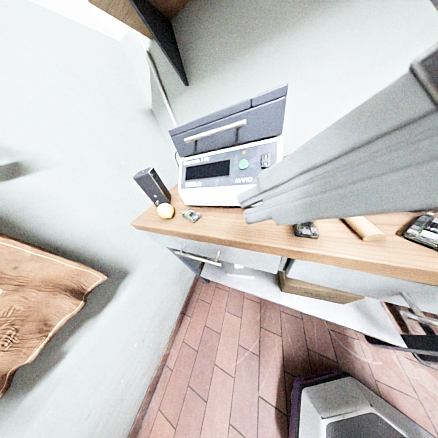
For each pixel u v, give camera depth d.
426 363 0.477
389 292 0.192
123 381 0.473
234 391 0.547
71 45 0.320
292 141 0.460
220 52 0.364
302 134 0.435
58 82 0.302
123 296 0.463
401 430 0.312
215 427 0.494
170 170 0.676
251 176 0.250
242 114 0.224
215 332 0.720
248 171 0.253
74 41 0.325
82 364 0.360
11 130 0.248
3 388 0.216
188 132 0.283
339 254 0.168
